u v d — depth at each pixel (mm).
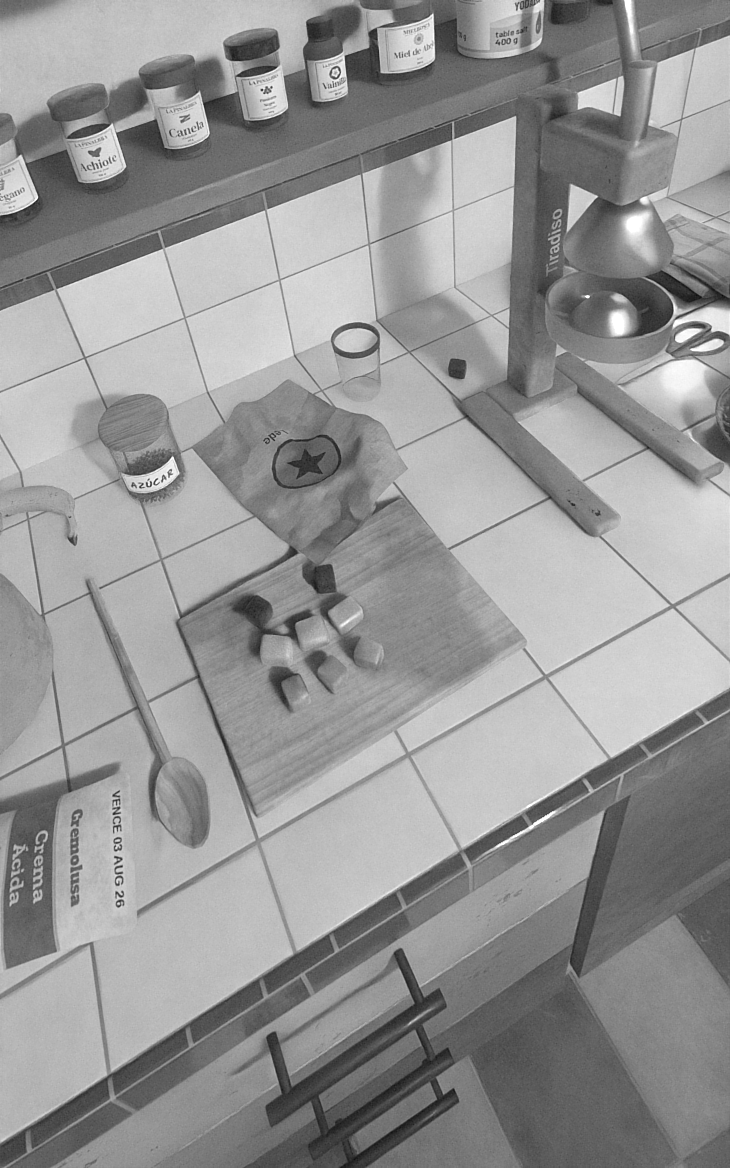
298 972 518
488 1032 978
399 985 683
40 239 622
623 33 619
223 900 559
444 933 654
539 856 647
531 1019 1075
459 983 773
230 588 778
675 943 1109
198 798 613
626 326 692
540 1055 1046
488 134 1005
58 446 999
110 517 896
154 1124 597
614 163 594
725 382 868
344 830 578
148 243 887
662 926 1126
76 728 689
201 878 573
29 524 914
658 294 714
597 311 701
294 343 1067
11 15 713
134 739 669
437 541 758
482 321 1054
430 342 1040
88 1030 518
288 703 640
